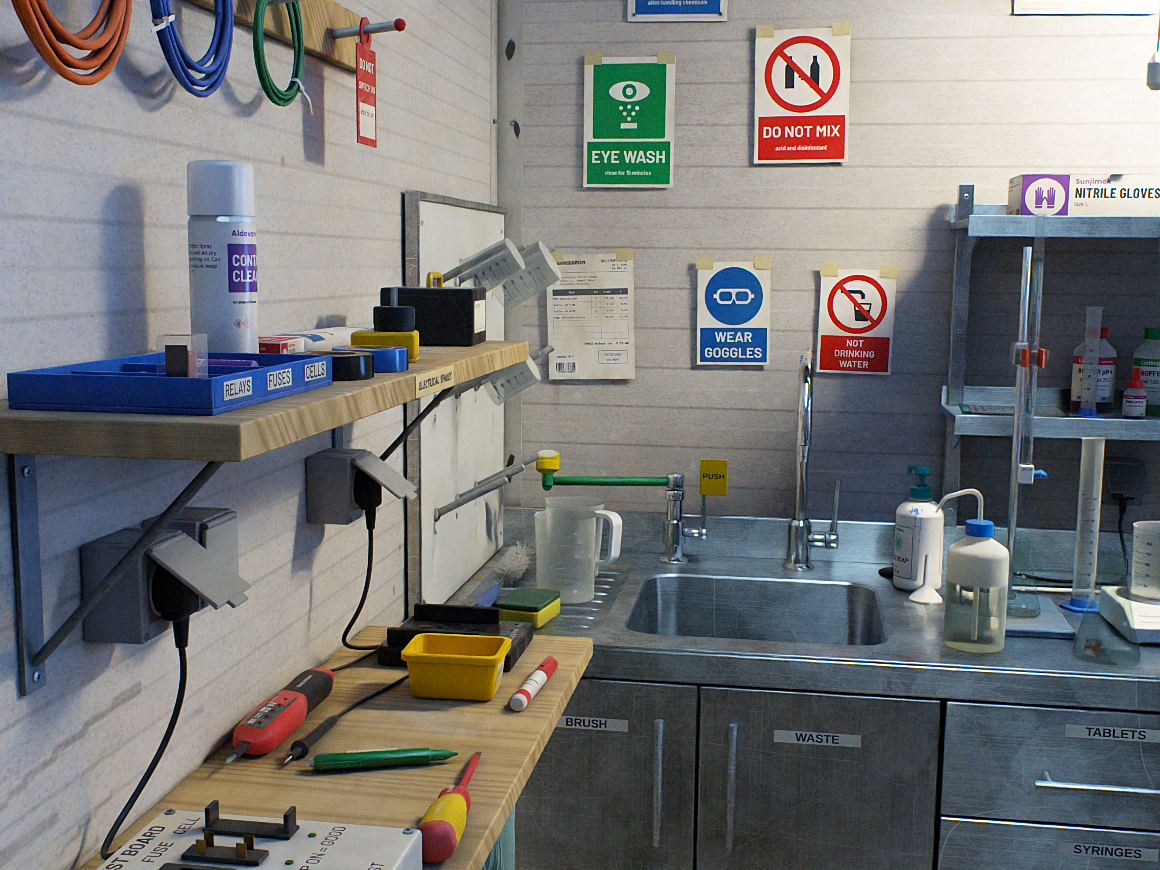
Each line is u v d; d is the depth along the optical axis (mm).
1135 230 1812
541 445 2239
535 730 1233
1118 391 2061
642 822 1716
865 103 2080
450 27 1872
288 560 1328
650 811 1712
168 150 1047
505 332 2221
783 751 1673
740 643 1697
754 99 2106
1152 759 1602
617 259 2170
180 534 977
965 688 1618
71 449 741
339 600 1485
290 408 800
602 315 2187
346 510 1364
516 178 2183
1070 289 2070
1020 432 1853
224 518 1047
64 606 917
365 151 1522
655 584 2063
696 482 2206
